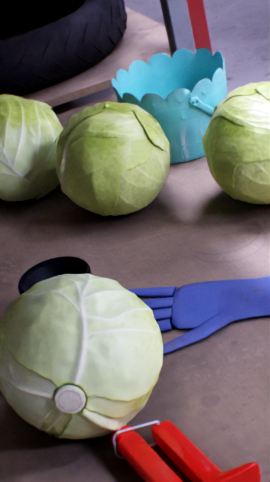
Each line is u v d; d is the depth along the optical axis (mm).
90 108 1254
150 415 910
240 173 1148
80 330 820
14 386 835
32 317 834
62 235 1295
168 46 1952
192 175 1371
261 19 2572
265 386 910
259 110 1138
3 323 870
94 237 1268
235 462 828
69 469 869
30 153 1335
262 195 1173
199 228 1222
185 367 965
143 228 1258
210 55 1476
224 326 1014
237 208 1247
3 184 1352
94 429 841
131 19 2205
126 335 829
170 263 1159
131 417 876
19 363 829
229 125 1148
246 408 887
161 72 1525
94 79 1872
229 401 902
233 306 1033
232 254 1144
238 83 2176
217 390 921
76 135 1225
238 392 911
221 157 1157
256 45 2387
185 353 986
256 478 792
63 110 2289
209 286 1081
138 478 837
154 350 845
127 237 1246
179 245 1194
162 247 1200
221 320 1014
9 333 850
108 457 871
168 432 847
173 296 1082
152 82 1527
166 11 1715
